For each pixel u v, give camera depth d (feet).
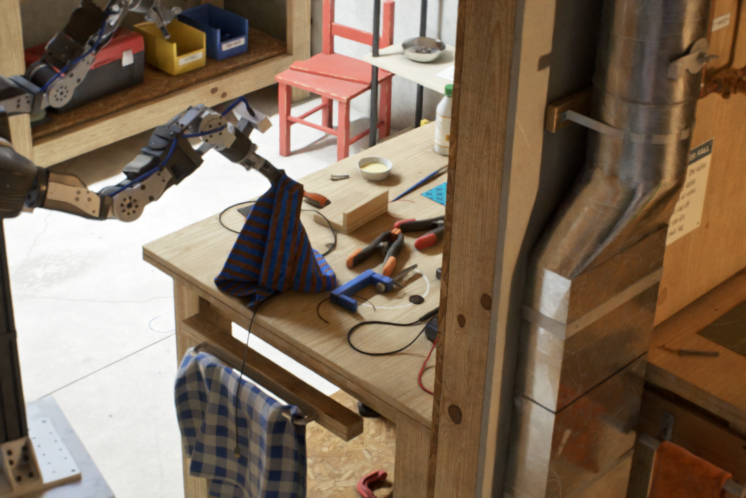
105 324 13.311
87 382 12.507
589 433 7.662
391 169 10.496
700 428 8.004
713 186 8.145
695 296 8.524
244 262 8.916
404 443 8.380
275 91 17.991
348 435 8.516
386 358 8.397
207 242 9.495
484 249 6.985
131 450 11.710
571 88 6.781
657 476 8.019
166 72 16.647
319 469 10.123
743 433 7.841
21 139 14.856
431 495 7.979
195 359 9.094
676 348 8.111
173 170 8.149
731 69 7.524
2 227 8.182
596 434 7.729
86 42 8.718
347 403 10.813
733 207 8.447
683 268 8.259
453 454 7.711
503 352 7.246
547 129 6.731
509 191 6.729
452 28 15.939
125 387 12.465
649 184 6.666
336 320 8.731
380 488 9.964
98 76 15.783
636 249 7.250
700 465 7.799
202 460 9.278
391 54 15.633
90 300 13.660
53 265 14.193
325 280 8.953
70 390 12.396
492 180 6.781
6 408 8.768
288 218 8.813
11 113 8.586
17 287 13.815
